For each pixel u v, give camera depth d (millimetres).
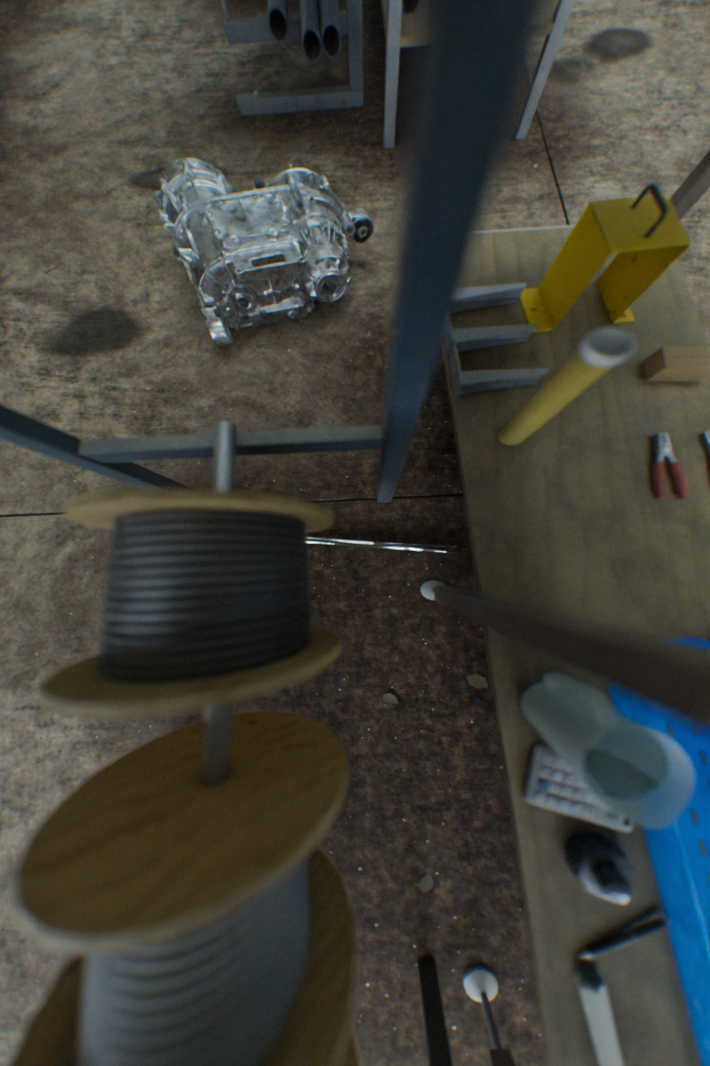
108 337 988
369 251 1027
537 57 1202
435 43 104
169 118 1197
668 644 169
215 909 202
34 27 1350
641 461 536
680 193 609
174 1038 217
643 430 548
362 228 907
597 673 194
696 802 428
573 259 519
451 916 646
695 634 475
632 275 541
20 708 760
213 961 231
